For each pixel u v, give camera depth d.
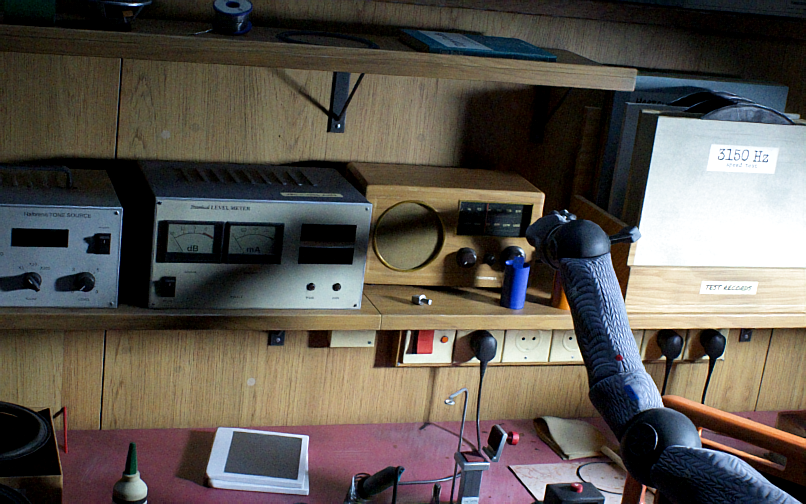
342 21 1.898
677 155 1.866
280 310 1.728
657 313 1.901
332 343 2.020
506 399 2.180
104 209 1.618
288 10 1.868
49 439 1.856
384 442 2.048
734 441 2.206
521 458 2.049
